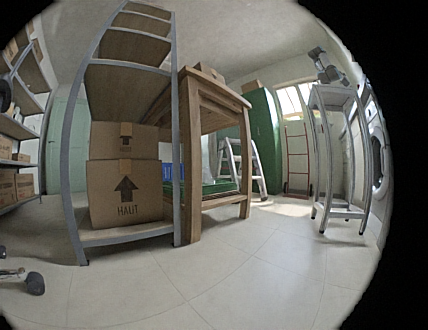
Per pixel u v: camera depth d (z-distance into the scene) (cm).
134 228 47.0
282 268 28.0
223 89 57.6
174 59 45.3
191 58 163.8
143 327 15.5
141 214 51.4
